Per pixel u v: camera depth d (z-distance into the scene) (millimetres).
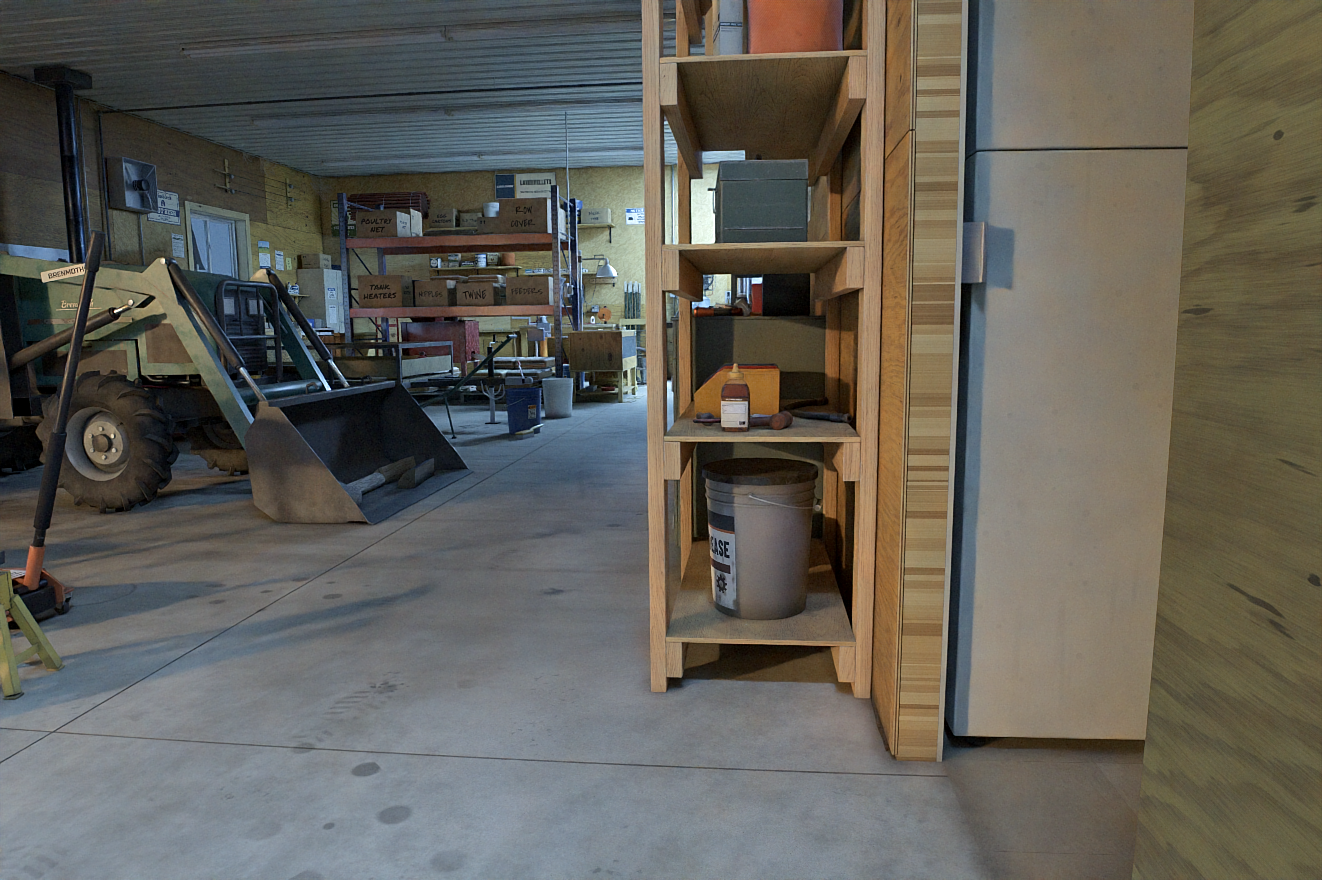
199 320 4180
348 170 13274
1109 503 1604
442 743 1768
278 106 9365
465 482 4772
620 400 9593
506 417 8190
